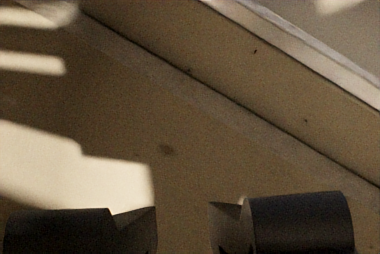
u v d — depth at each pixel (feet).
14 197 1.174
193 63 0.943
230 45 0.910
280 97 0.948
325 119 0.955
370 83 0.902
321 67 0.901
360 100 0.924
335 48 0.935
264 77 0.932
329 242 0.637
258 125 0.978
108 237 0.645
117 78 0.948
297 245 0.634
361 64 0.943
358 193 1.003
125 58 0.934
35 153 1.088
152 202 1.099
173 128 0.985
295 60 0.906
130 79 0.944
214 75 0.948
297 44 0.887
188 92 0.953
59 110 1.013
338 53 0.897
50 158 1.087
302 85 0.927
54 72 0.967
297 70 0.913
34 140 1.068
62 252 0.615
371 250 1.056
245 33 0.894
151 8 0.899
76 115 1.012
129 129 1.006
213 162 1.011
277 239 0.632
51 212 0.632
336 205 0.647
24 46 0.948
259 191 1.028
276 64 0.914
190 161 1.020
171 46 0.932
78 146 1.054
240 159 0.995
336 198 0.652
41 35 0.928
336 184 0.994
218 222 0.807
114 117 0.997
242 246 0.687
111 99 0.976
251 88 0.949
